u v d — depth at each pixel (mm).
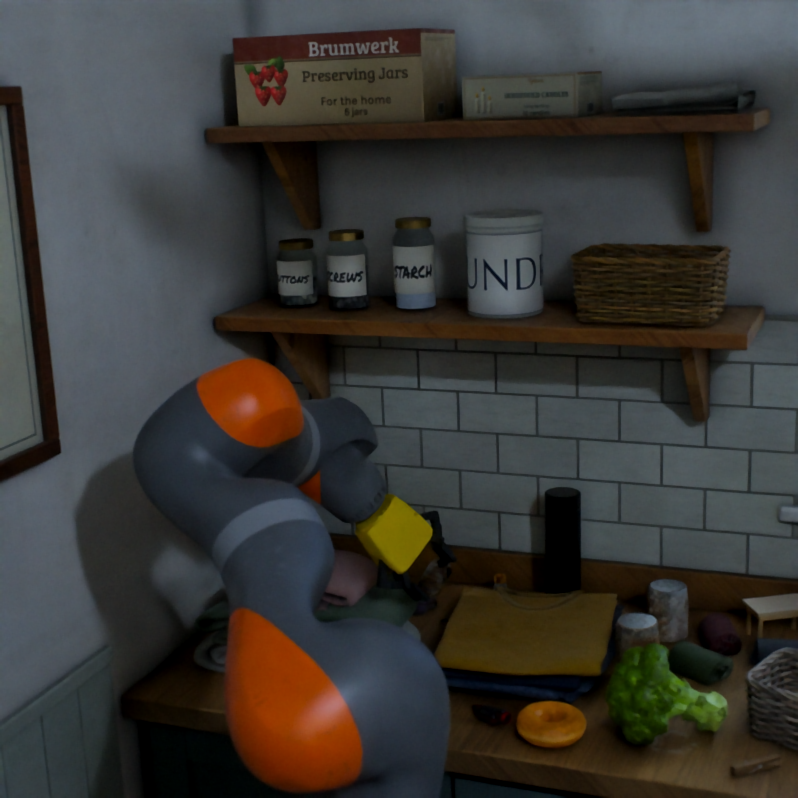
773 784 1772
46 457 1869
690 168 2048
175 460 1587
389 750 1345
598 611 2209
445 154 2338
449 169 2342
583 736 1920
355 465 1999
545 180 2283
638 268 2050
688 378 2130
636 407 2309
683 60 2149
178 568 2267
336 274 2285
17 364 1816
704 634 2191
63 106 1897
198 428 1587
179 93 2192
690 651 2093
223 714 2040
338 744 1310
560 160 2264
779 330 2186
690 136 1992
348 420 1935
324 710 1311
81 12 1926
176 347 2224
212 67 2289
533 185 2293
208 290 2315
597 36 2191
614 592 2400
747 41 2106
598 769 1828
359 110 2157
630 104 1999
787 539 2267
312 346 2439
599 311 2090
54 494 1924
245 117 2232
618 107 2008
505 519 2456
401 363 2457
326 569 1489
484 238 2147
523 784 1917
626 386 2307
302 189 2366
